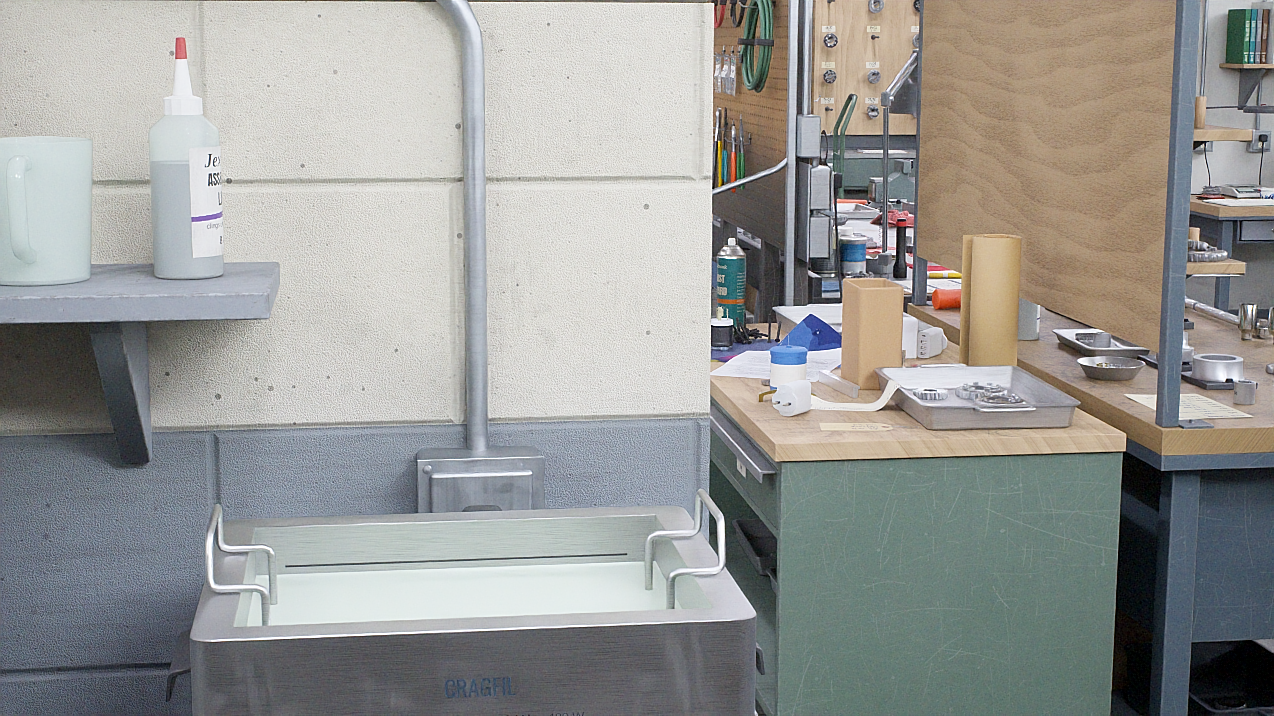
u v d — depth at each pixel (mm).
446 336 1592
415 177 1567
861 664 3158
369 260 1573
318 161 1553
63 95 1517
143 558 1588
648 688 1206
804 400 3294
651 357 1620
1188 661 3268
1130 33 3258
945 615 3165
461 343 1595
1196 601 3319
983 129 4038
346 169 1558
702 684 1211
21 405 1553
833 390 3518
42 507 1570
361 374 1588
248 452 1586
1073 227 3539
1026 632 3190
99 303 1362
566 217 1590
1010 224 3882
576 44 1567
